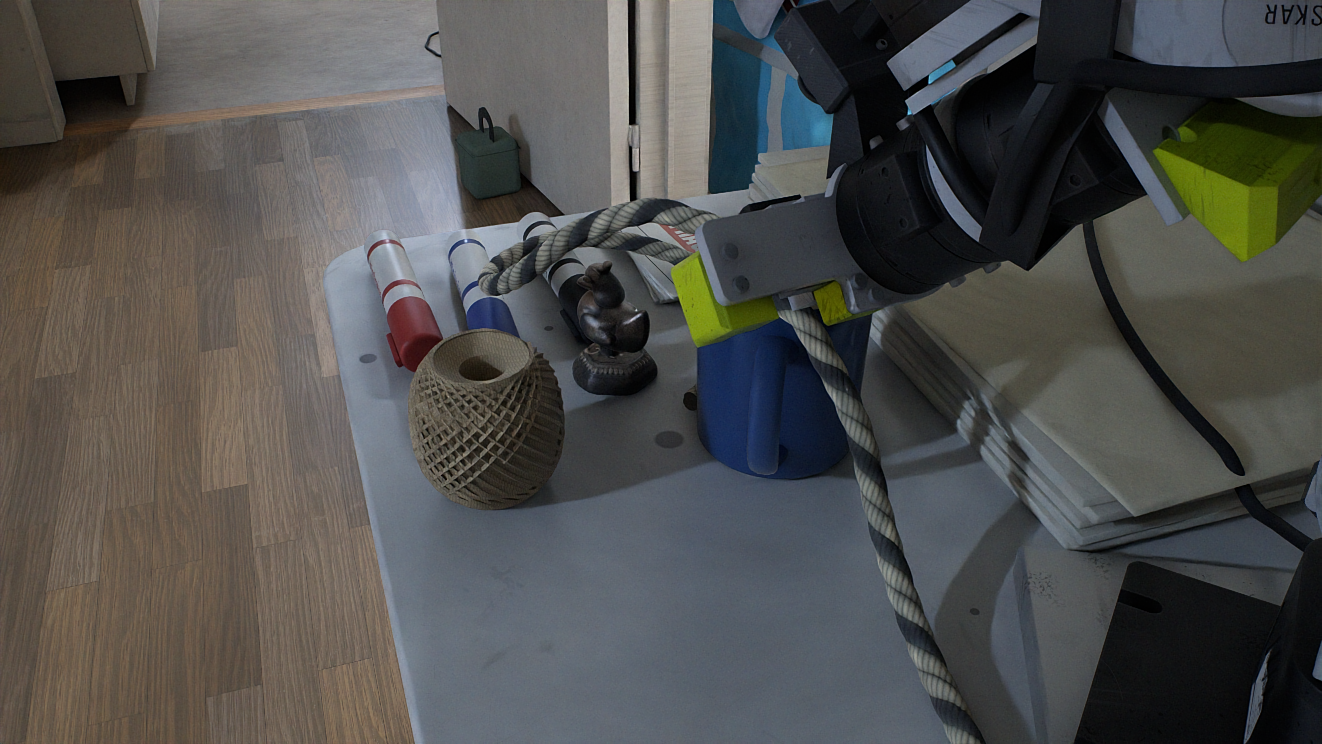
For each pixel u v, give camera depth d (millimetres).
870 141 398
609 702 434
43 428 1810
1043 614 449
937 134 343
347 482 1705
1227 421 525
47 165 2650
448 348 514
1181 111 313
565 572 492
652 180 2193
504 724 425
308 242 2341
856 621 469
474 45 2668
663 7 2019
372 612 1486
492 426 487
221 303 2136
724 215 780
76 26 2830
